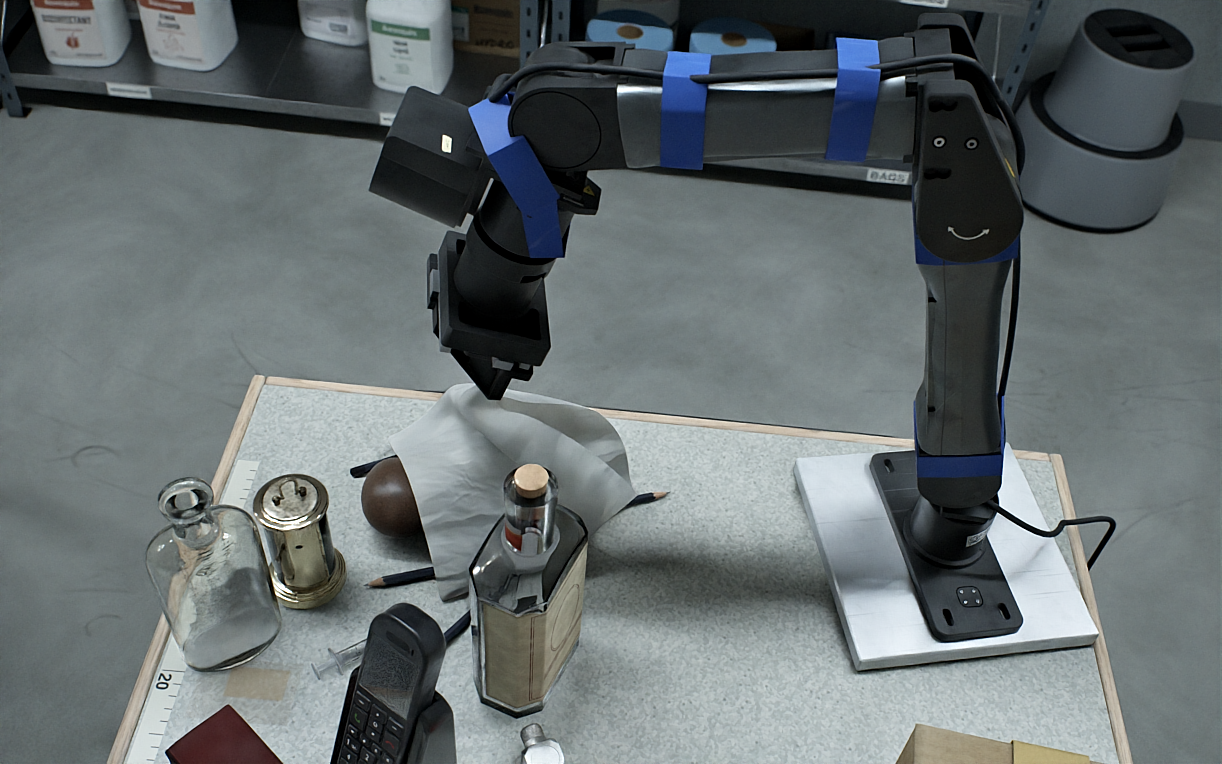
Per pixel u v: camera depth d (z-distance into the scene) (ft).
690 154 2.305
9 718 5.745
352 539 3.169
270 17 9.328
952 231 2.332
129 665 6.010
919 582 3.172
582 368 7.734
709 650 3.063
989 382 2.720
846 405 7.777
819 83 2.211
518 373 2.695
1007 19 9.610
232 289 7.854
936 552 3.197
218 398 7.228
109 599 6.244
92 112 8.927
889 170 8.910
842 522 3.319
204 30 8.527
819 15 9.634
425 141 2.368
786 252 8.751
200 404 7.181
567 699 2.928
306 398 3.476
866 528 3.314
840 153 2.285
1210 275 9.117
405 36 8.482
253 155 8.795
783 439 3.577
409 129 2.369
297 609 3.012
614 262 8.463
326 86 8.804
